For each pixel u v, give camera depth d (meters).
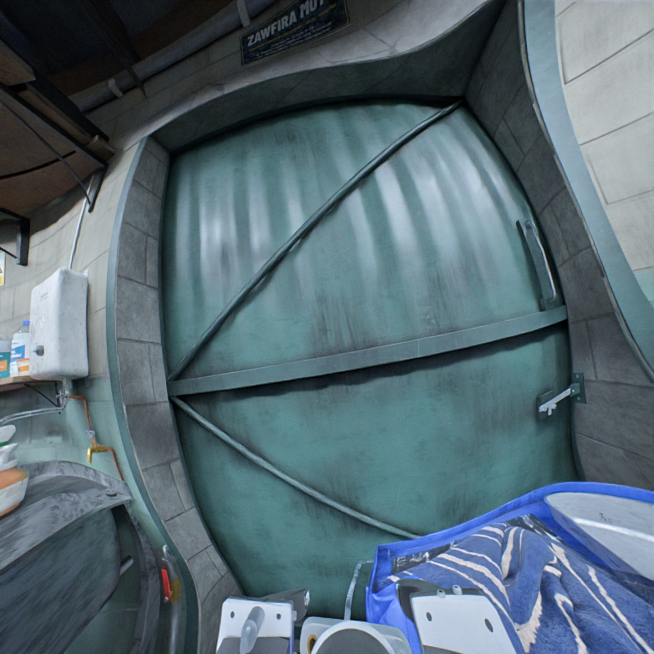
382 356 0.876
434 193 0.937
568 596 0.280
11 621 0.450
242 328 1.013
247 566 0.926
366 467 0.897
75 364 0.712
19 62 0.657
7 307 1.059
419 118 0.964
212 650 0.679
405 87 0.883
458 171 0.924
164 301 1.104
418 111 0.976
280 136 1.081
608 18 0.585
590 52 0.581
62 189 0.975
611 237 0.513
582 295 0.603
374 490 0.883
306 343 0.975
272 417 0.972
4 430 0.704
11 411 0.959
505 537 0.347
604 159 0.541
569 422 0.728
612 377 0.533
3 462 0.644
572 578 0.291
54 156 0.836
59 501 0.661
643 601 0.286
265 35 0.856
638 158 0.529
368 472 0.894
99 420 0.785
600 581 0.295
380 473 0.883
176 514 0.806
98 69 1.144
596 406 0.585
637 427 0.516
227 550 0.944
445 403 0.870
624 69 0.561
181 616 0.659
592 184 0.535
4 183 0.928
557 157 0.563
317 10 0.807
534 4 0.624
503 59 0.670
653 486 0.533
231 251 1.051
